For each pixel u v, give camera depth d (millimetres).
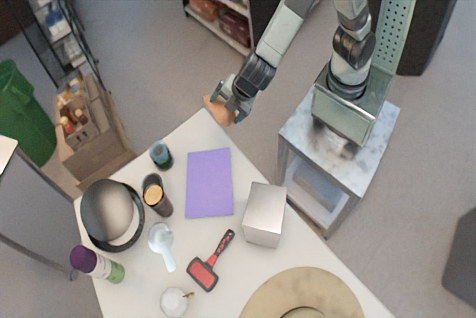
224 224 659
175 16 3106
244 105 625
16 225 875
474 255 381
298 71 1882
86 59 2174
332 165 741
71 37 2123
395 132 1175
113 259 647
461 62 1193
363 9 555
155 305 512
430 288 499
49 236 1040
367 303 333
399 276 624
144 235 696
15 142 1000
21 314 921
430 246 627
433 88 1213
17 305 966
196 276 549
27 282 1100
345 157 739
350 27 588
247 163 795
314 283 431
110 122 1696
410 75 1368
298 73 1868
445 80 1192
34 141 1800
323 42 2003
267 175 1365
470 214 532
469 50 1207
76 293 1044
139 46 2861
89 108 1654
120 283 580
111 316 499
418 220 753
